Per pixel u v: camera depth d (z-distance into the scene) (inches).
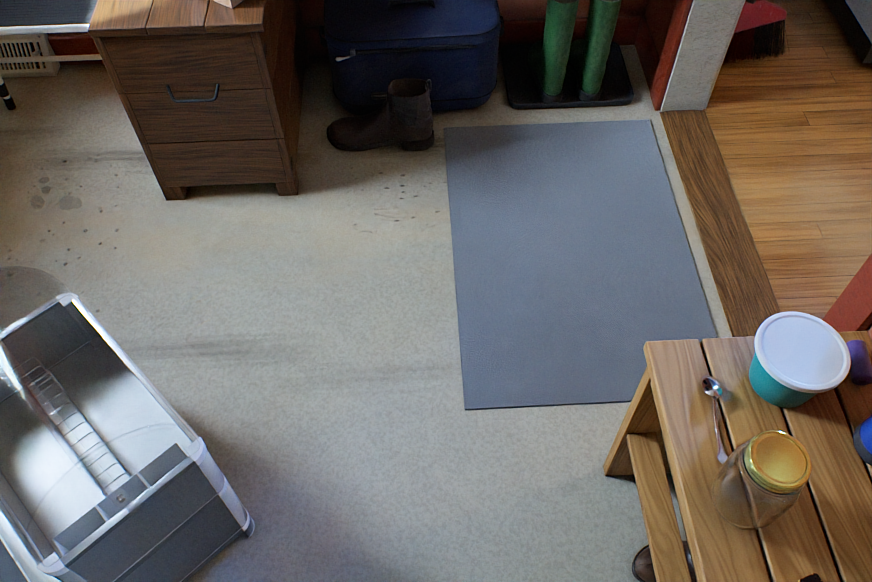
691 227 72.68
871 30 83.74
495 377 62.86
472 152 78.50
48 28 72.19
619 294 67.82
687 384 42.61
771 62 87.31
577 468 58.37
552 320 66.19
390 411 61.26
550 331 65.52
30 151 78.98
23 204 74.60
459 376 63.15
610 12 73.52
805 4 93.94
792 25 91.43
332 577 53.60
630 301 67.37
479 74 77.47
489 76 78.46
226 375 63.24
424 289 68.43
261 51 61.14
